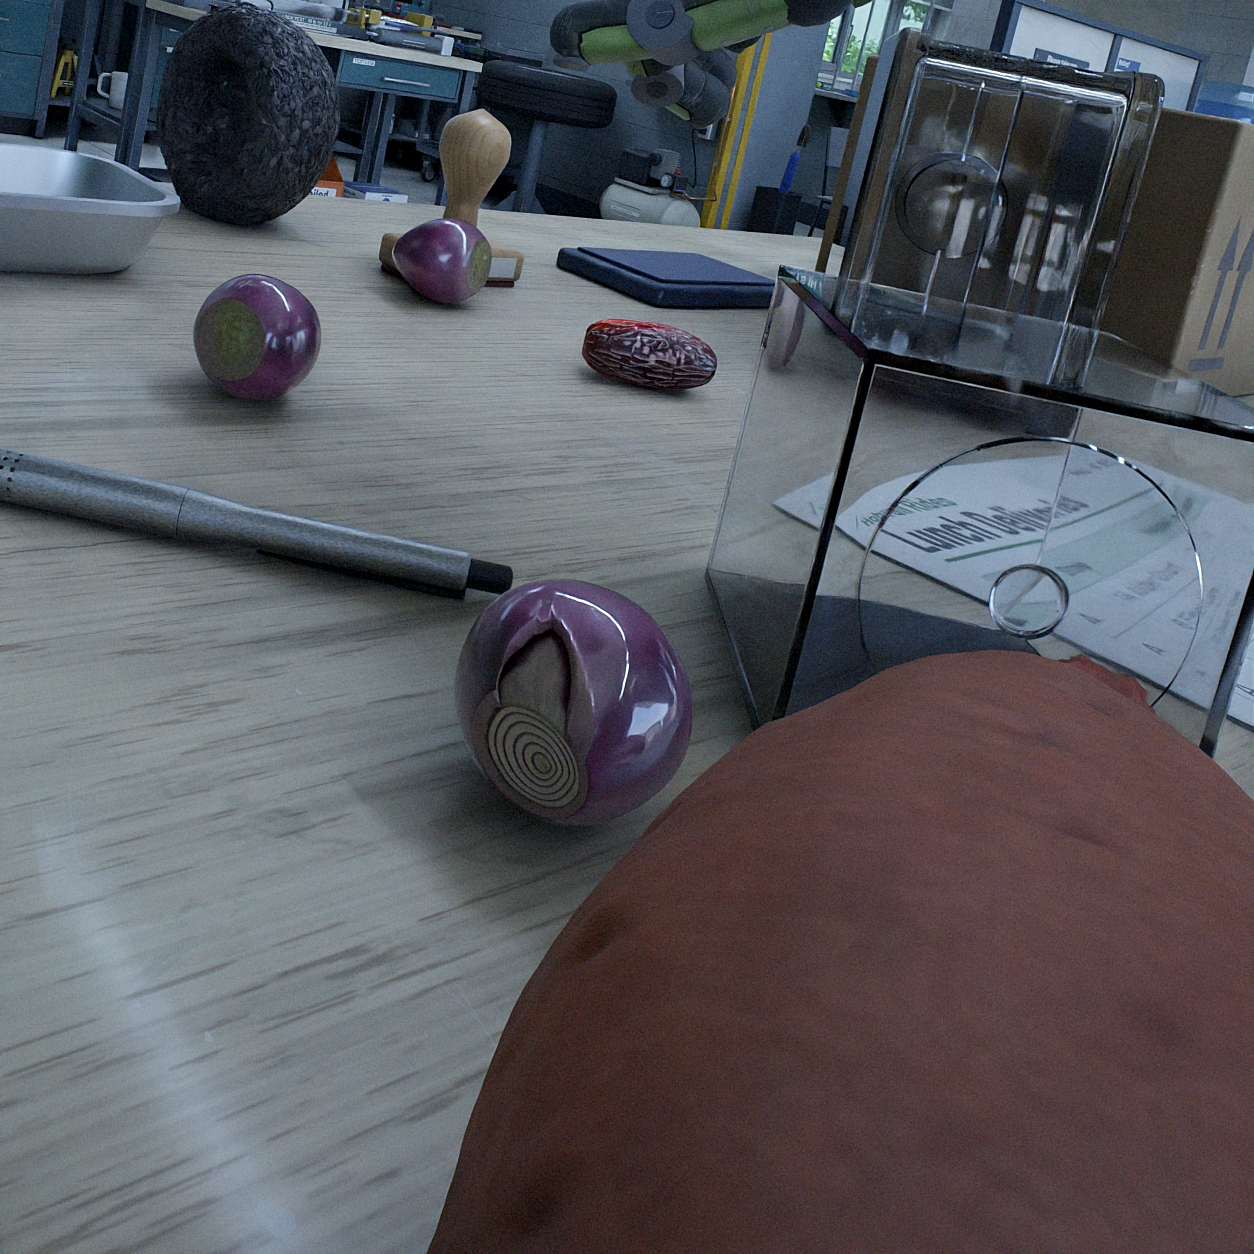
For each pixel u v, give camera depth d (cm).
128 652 22.2
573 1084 8.0
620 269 63.4
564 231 78.7
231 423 34.2
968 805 9.6
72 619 22.9
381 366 42.3
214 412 34.8
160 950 15.7
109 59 696.2
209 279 49.1
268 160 57.4
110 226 45.1
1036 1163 6.8
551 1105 7.9
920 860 8.8
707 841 9.6
